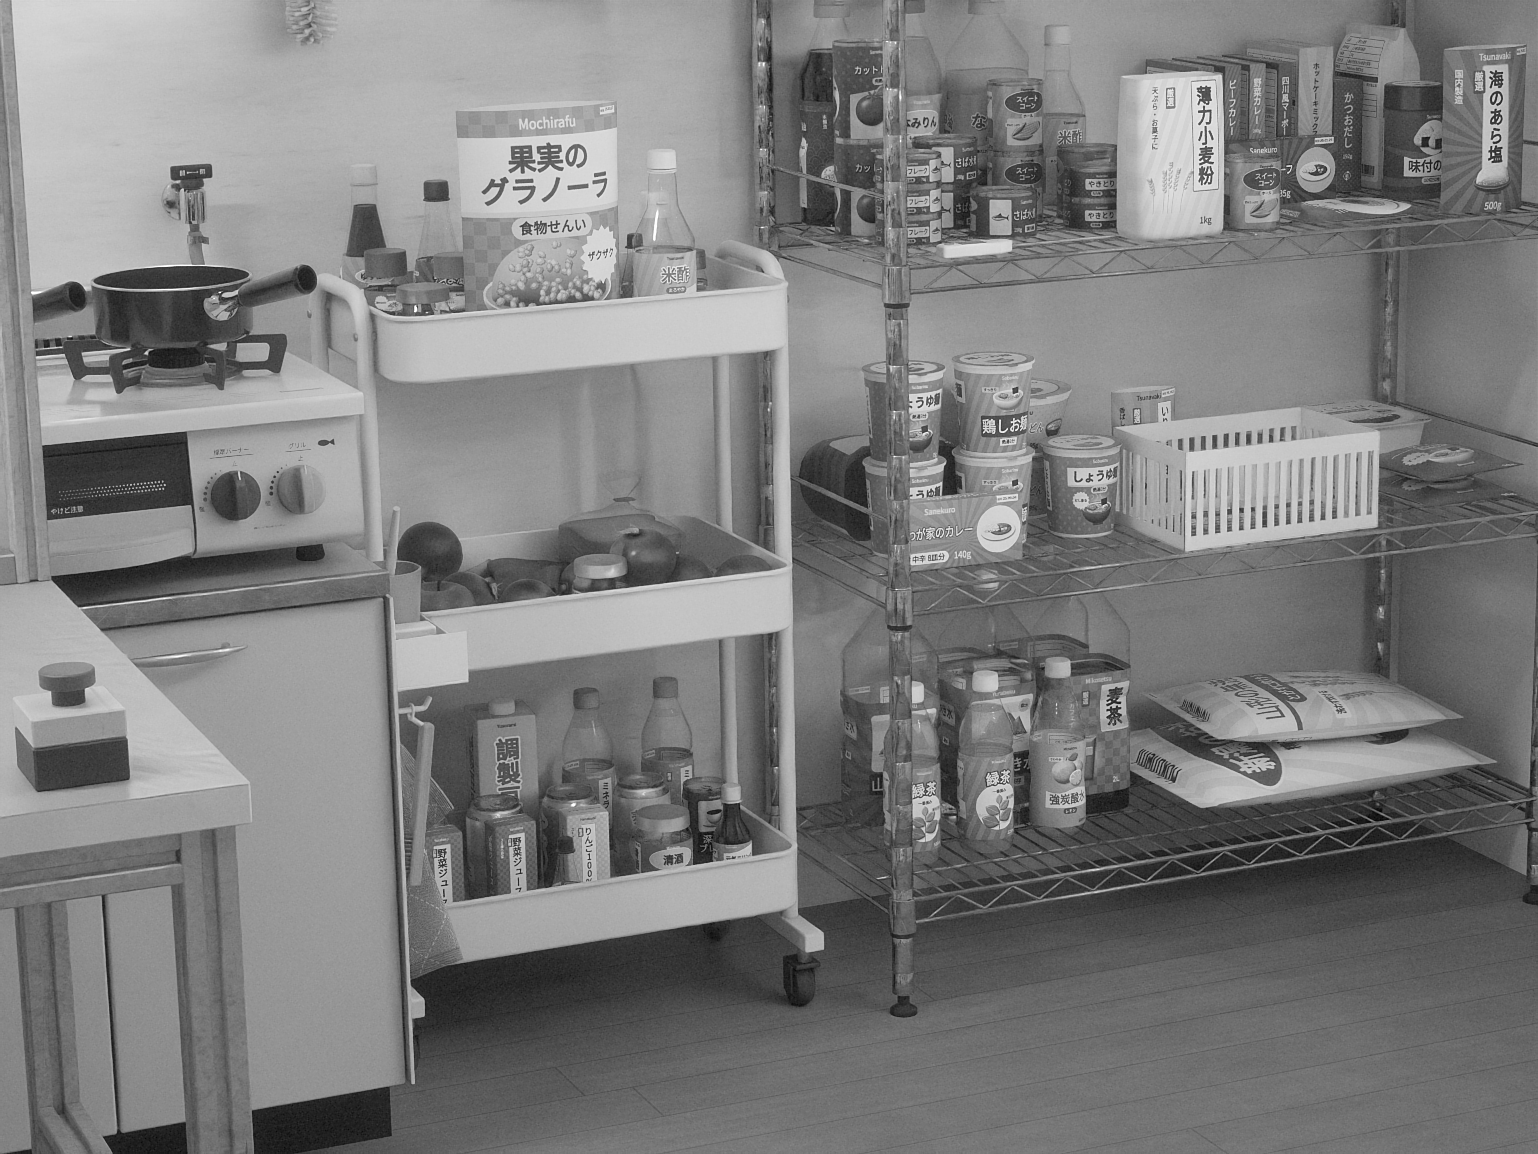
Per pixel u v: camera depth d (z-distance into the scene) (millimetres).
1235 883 4430
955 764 4189
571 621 3778
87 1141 3126
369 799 3527
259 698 3458
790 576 3942
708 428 4181
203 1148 2571
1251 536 4067
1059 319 4341
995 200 3958
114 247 3848
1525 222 4286
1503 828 4474
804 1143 3650
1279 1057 3857
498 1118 3730
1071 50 4269
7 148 3033
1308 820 4652
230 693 3445
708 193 4117
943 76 4207
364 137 3935
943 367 4001
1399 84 4222
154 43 3818
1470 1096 3739
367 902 3550
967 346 4297
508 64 3985
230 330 3493
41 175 3799
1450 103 4081
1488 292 4373
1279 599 4559
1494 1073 3801
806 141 4072
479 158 3676
